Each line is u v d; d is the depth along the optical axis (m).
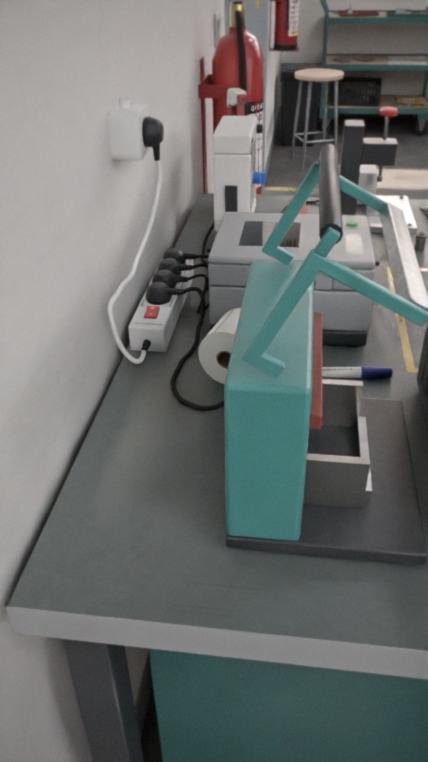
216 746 0.889
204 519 0.707
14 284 0.641
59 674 0.845
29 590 0.634
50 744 0.827
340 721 0.813
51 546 0.679
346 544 0.646
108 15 0.879
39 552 0.673
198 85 1.591
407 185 4.278
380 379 0.922
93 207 0.866
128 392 0.906
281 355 0.586
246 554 0.666
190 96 1.511
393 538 0.652
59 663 0.842
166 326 0.982
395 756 0.843
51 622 0.622
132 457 0.793
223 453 0.796
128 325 1.082
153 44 1.134
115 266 0.985
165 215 1.318
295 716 0.820
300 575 0.643
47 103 0.694
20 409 0.673
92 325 0.892
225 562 0.658
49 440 0.759
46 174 0.703
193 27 1.495
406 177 4.417
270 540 0.653
